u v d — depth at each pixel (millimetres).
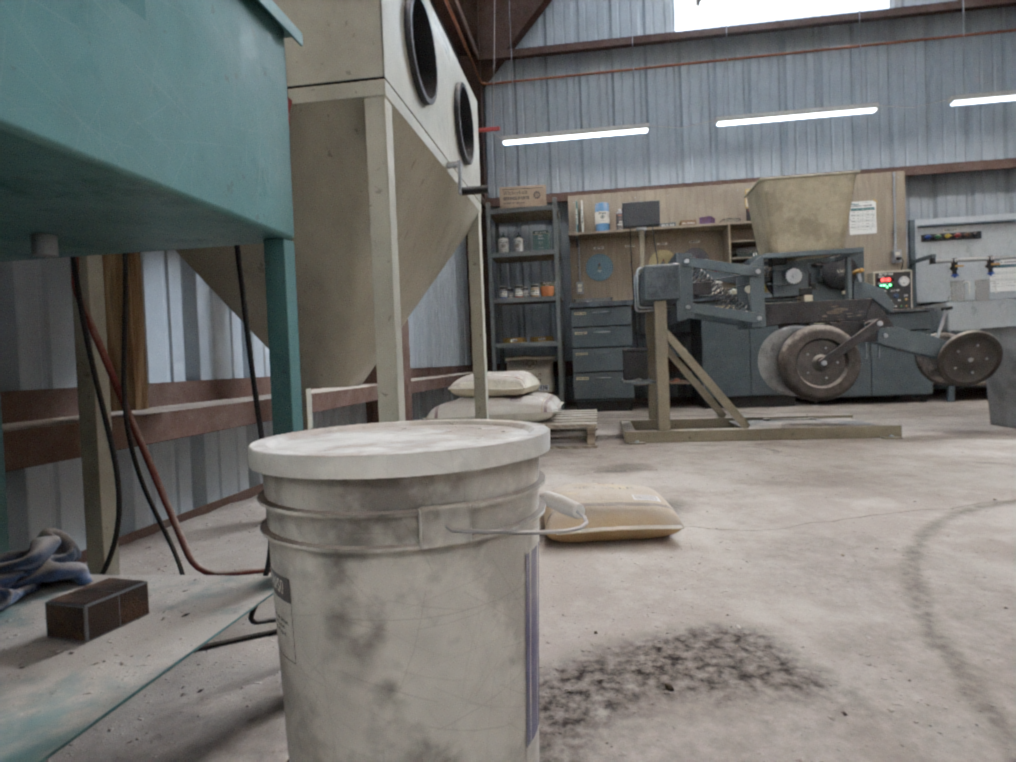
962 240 5345
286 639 604
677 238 5676
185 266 1913
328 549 550
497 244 5885
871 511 1727
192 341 1922
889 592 1154
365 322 1417
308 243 1240
